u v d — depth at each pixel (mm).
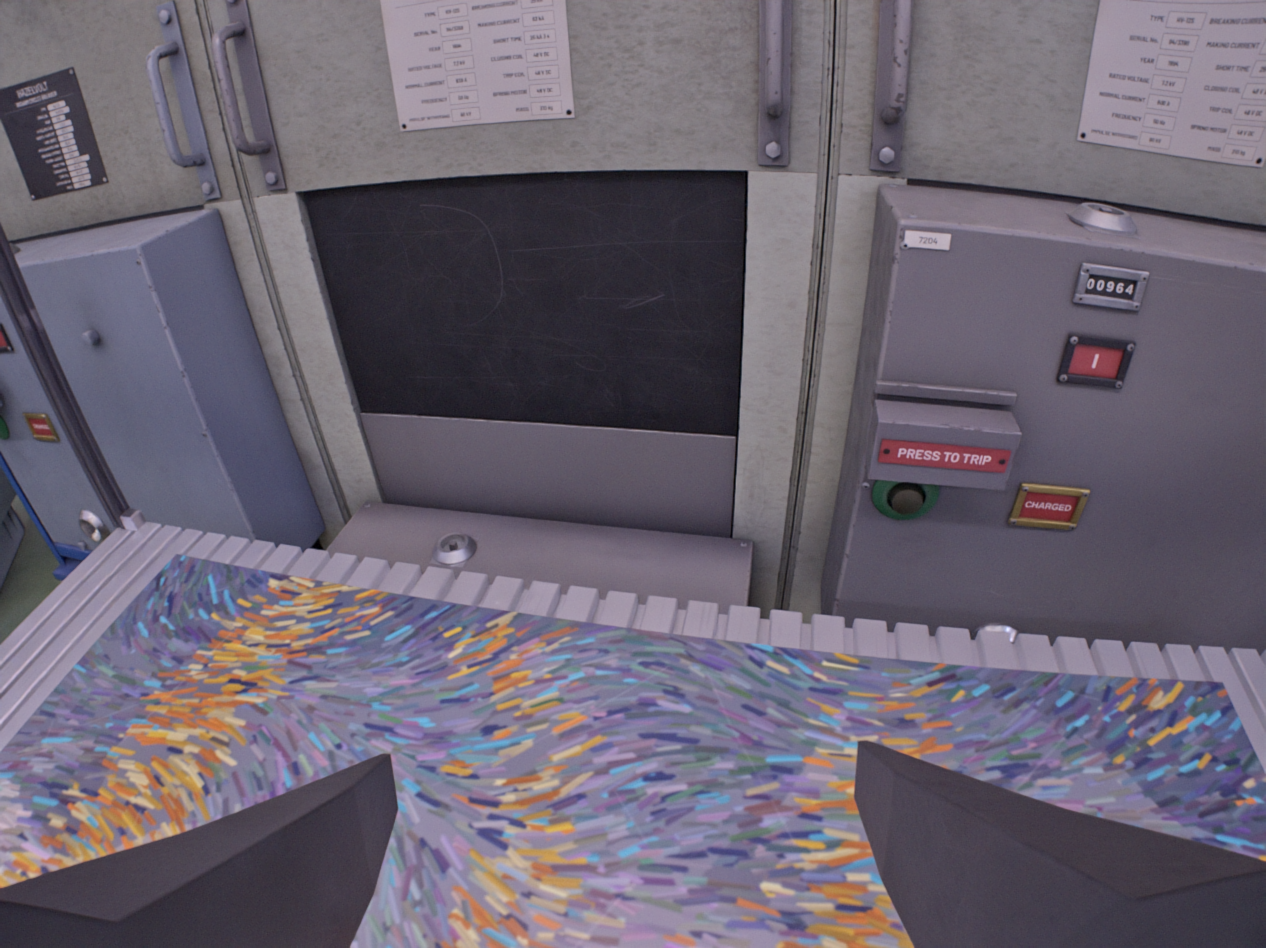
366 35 550
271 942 64
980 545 581
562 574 772
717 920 337
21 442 836
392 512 886
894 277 463
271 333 780
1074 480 520
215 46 531
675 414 738
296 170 646
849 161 536
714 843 375
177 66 590
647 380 721
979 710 430
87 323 664
